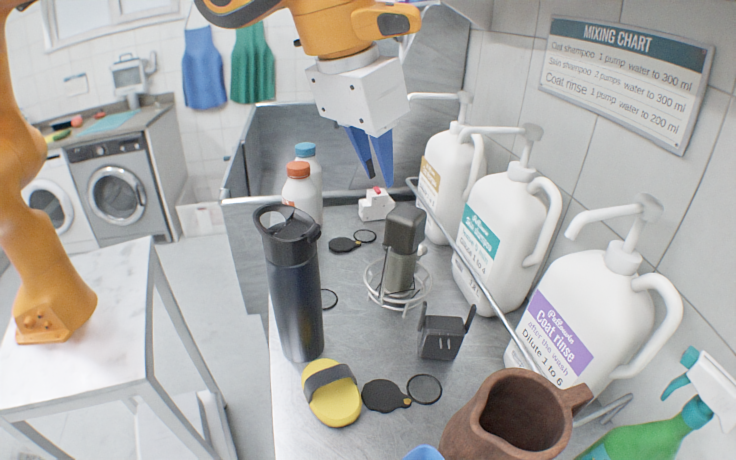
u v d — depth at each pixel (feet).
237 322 5.496
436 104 2.723
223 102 7.280
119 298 1.952
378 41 4.734
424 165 2.575
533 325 1.421
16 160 1.152
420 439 1.373
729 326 0.794
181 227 7.565
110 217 6.253
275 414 1.440
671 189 1.051
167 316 5.445
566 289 1.219
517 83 1.980
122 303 1.919
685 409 0.709
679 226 1.033
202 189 8.520
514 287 1.850
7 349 1.427
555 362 1.281
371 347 1.799
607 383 1.233
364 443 1.353
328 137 6.750
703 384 0.645
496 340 1.852
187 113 7.375
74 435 3.337
